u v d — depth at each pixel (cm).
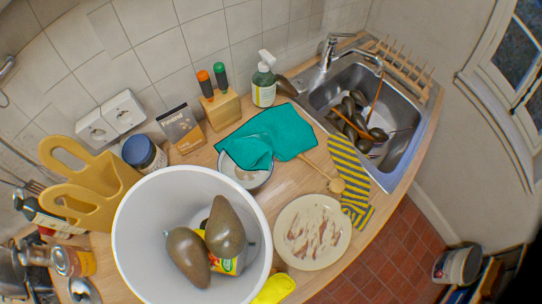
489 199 29.9
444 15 42.1
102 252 32.9
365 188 40.5
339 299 68.1
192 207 36.5
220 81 45.0
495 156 29.7
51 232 26.4
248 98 63.5
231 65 51.6
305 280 29.0
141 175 41.8
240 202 29.7
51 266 21.7
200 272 19.9
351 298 66.1
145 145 40.8
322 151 49.3
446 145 65.2
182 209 33.4
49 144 21.5
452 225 59.9
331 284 77.5
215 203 28.3
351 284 73.7
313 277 29.2
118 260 14.1
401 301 48.0
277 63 63.3
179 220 34.0
